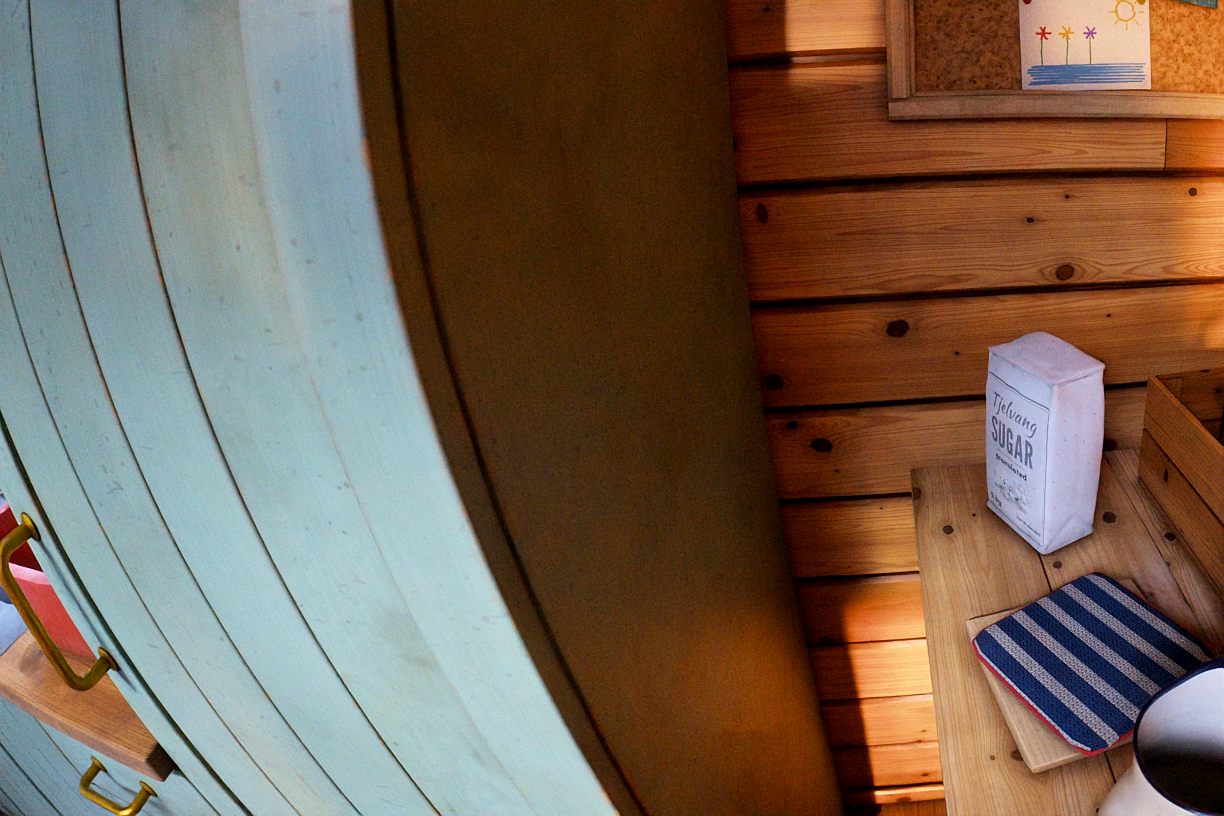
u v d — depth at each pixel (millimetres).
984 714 513
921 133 753
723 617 535
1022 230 806
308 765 257
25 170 129
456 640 228
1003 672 526
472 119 222
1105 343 870
